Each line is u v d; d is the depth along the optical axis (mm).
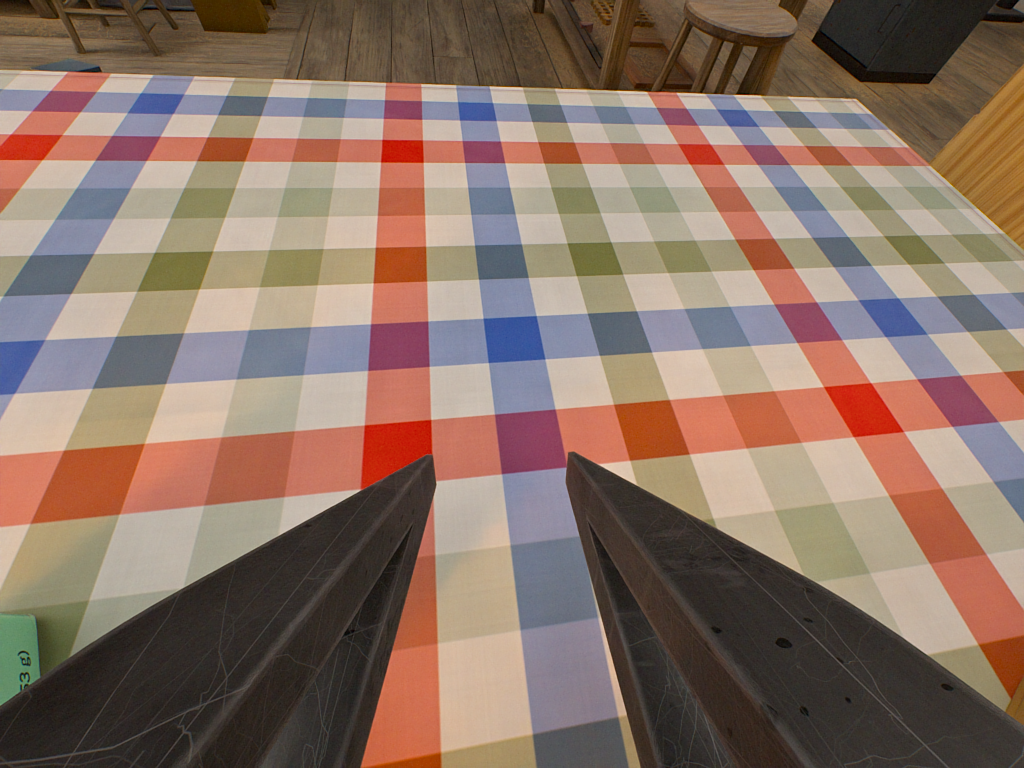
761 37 1049
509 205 290
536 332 232
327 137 314
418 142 321
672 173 330
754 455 204
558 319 239
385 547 69
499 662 150
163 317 215
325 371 207
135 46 1966
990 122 591
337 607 52
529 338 230
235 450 182
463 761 135
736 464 200
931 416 226
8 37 1906
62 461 173
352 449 187
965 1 2228
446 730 139
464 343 224
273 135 309
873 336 254
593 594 165
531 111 362
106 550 158
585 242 276
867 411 224
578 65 2288
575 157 330
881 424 220
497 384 212
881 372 239
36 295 216
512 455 192
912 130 2232
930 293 280
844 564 180
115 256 234
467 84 2060
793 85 2405
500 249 265
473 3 2631
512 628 156
